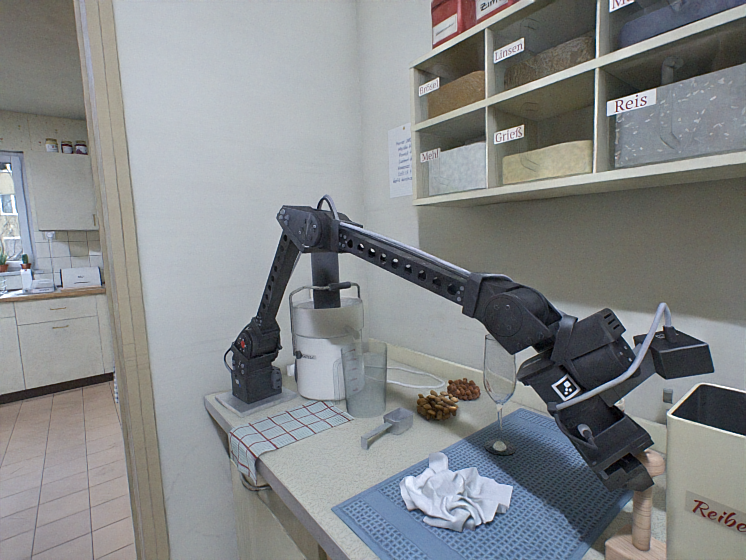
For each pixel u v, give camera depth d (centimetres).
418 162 87.8
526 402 89.8
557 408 43.4
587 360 40.6
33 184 337.6
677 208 65.5
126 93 90.2
